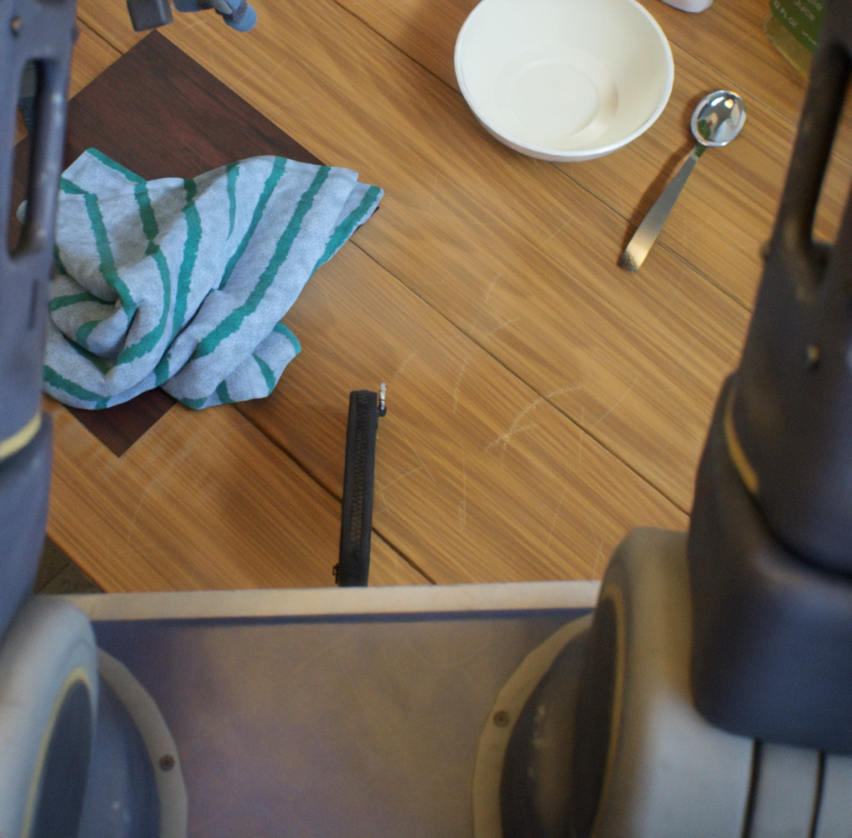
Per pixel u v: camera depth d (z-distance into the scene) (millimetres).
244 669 592
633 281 1136
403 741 578
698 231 1155
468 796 569
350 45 1240
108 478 1069
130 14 726
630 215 1163
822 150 357
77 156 1191
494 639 596
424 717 582
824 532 335
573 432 1080
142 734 579
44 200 413
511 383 1099
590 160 1186
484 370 1104
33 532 420
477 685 588
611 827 388
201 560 1040
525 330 1118
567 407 1089
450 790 570
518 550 1041
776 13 1202
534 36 1220
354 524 957
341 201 1146
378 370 1105
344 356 1111
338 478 1067
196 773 574
